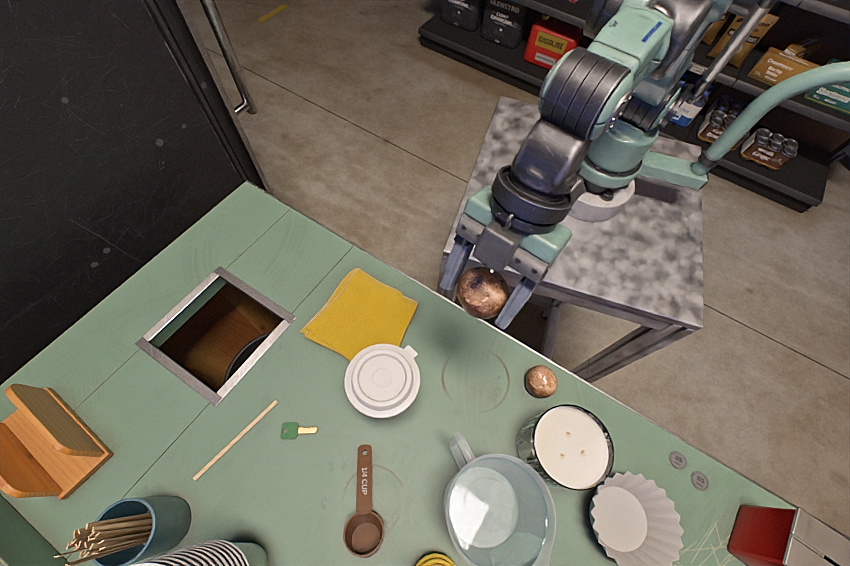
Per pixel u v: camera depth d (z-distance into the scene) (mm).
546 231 267
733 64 1741
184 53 621
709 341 1629
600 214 685
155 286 635
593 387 599
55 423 482
